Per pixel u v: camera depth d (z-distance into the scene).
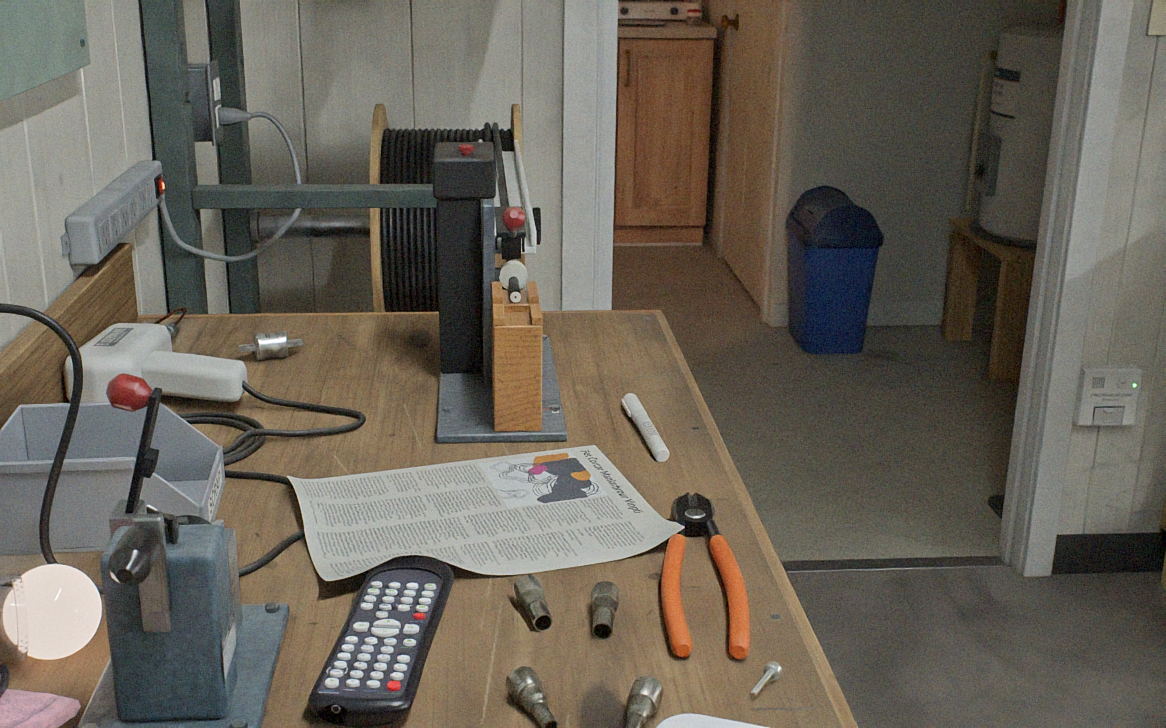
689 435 1.235
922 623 2.695
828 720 0.803
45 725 0.709
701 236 5.682
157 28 1.683
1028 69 3.878
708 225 5.776
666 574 0.946
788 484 3.339
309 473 1.143
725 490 1.120
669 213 5.573
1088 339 2.730
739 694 0.829
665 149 5.484
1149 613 2.744
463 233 1.314
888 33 4.304
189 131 1.759
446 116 2.488
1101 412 2.746
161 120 1.721
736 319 4.672
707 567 0.989
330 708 0.785
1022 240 4.018
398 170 2.121
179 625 0.755
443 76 2.463
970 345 4.422
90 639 0.883
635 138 5.463
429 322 1.560
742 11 4.989
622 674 0.850
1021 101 3.916
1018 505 2.893
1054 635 2.656
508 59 2.462
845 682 2.487
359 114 2.475
